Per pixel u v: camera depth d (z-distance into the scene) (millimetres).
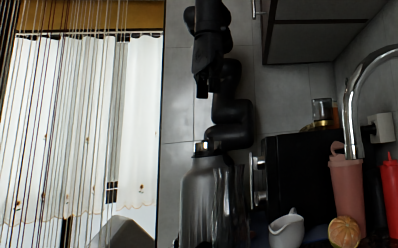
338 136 958
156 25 2688
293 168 901
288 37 1113
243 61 1445
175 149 1276
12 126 2158
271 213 855
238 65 1321
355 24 1061
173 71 1359
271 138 910
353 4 900
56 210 2103
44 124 2231
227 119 1195
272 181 878
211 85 845
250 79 1429
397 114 883
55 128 2185
